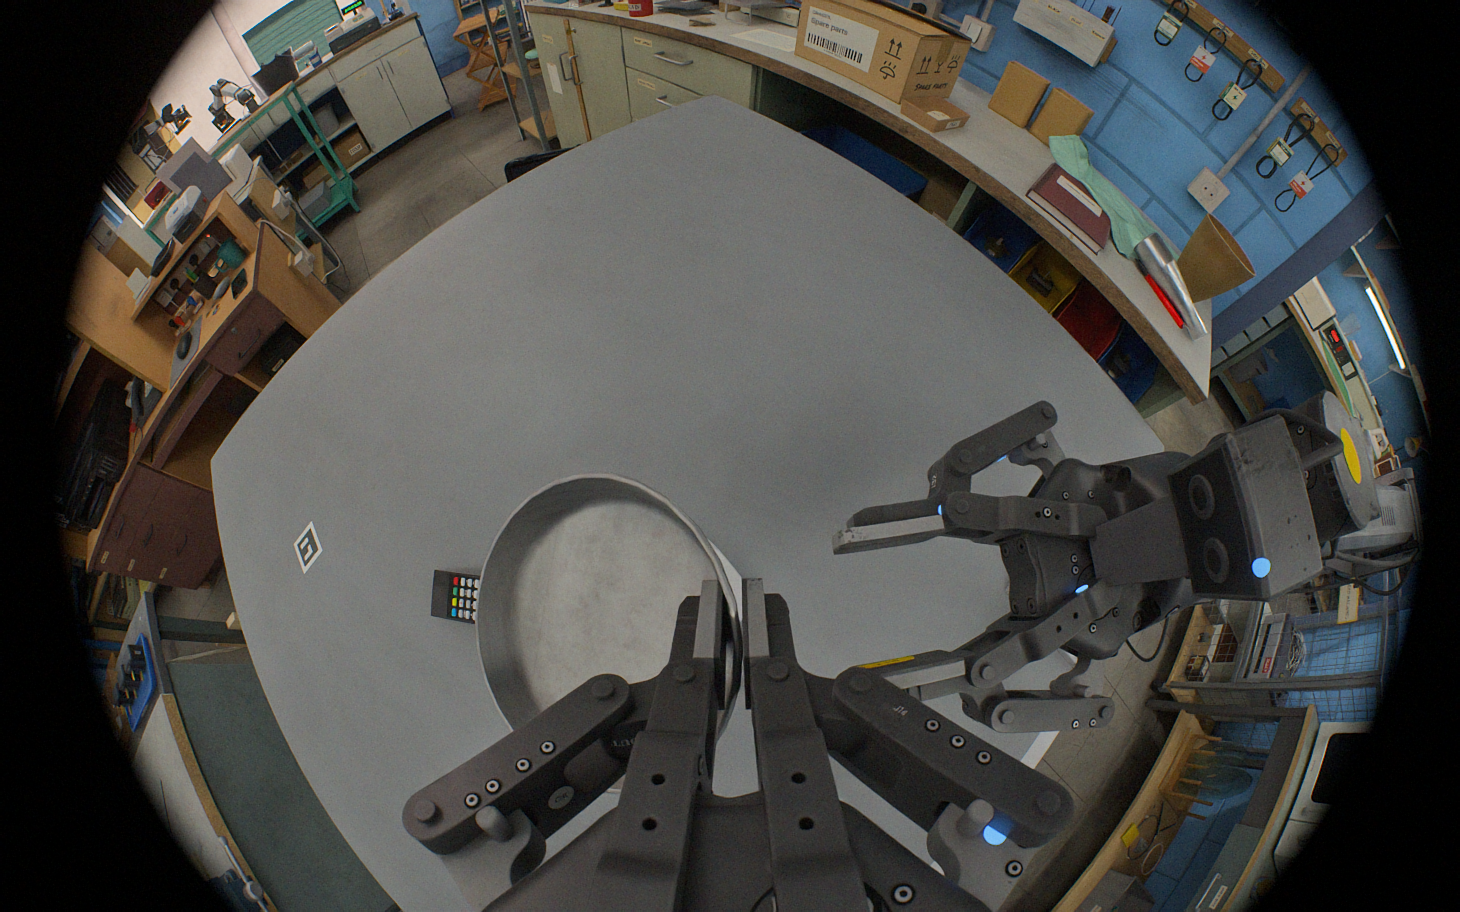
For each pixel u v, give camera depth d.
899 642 0.377
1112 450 0.474
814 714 0.080
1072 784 0.899
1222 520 0.060
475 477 0.407
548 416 0.438
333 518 0.371
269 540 0.345
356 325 0.470
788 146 0.651
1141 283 0.483
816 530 0.413
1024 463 0.149
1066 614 0.110
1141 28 0.309
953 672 0.113
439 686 0.325
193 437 0.727
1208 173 0.392
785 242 0.551
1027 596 0.125
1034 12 0.436
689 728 0.073
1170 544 0.086
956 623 0.385
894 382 0.480
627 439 0.434
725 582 0.115
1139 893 0.470
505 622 0.150
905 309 0.523
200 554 0.761
